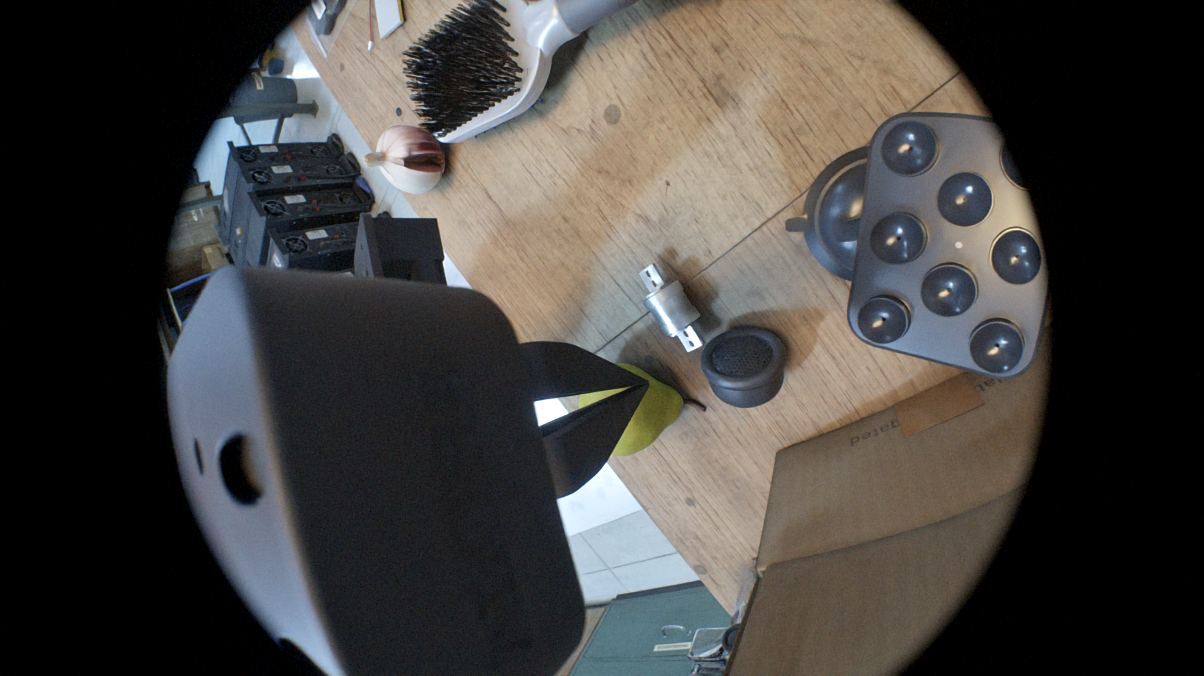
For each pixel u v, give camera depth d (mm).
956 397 199
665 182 259
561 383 135
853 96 193
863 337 154
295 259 1329
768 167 227
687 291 278
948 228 121
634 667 1320
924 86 174
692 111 235
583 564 1899
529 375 128
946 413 194
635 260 288
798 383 264
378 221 117
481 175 325
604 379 158
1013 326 109
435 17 290
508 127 297
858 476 204
